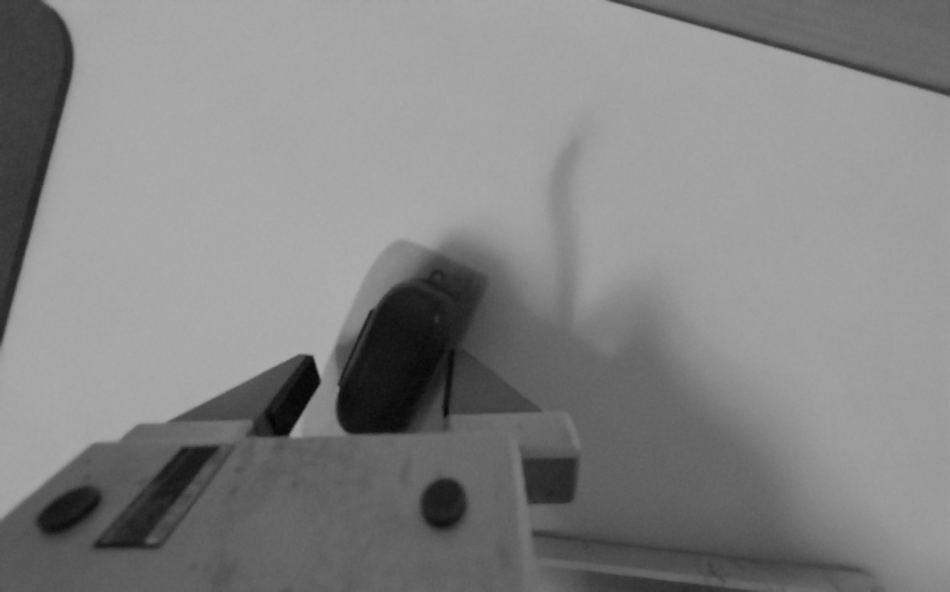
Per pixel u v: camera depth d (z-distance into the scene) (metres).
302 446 0.057
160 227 0.154
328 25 0.145
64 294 0.160
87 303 0.159
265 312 0.151
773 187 0.131
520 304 0.141
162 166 0.153
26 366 0.163
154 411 0.158
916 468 0.130
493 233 0.141
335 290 0.148
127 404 0.159
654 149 0.135
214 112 0.150
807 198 0.130
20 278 0.162
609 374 0.139
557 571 0.129
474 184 0.141
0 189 0.157
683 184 0.134
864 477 0.132
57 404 0.162
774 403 0.134
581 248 0.138
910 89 0.126
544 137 0.138
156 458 0.056
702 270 0.135
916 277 0.128
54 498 0.050
